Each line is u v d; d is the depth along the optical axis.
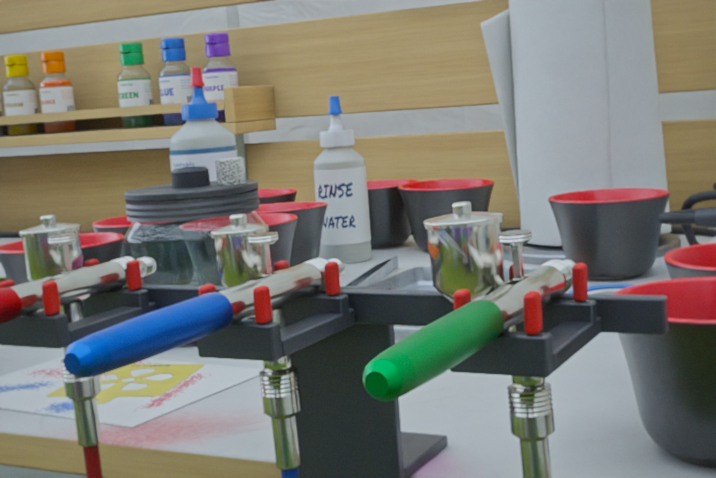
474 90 1.063
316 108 1.149
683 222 0.642
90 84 1.286
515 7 0.879
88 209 1.316
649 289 0.442
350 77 1.124
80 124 1.302
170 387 0.565
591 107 0.849
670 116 1.188
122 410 0.529
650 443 0.428
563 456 0.421
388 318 0.388
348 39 1.119
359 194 0.937
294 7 1.386
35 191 1.352
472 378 0.543
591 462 0.412
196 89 0.907
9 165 1.366
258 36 1.169
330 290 0.386
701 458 0.393
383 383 0.243
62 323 0.389
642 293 0.440
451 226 0.342
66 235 0.408
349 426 0.409
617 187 0.858
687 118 1.180
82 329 0.398
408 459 0.416
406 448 0.429
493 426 0.464
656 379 0.393
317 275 0.389
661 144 0.871
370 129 1.362
